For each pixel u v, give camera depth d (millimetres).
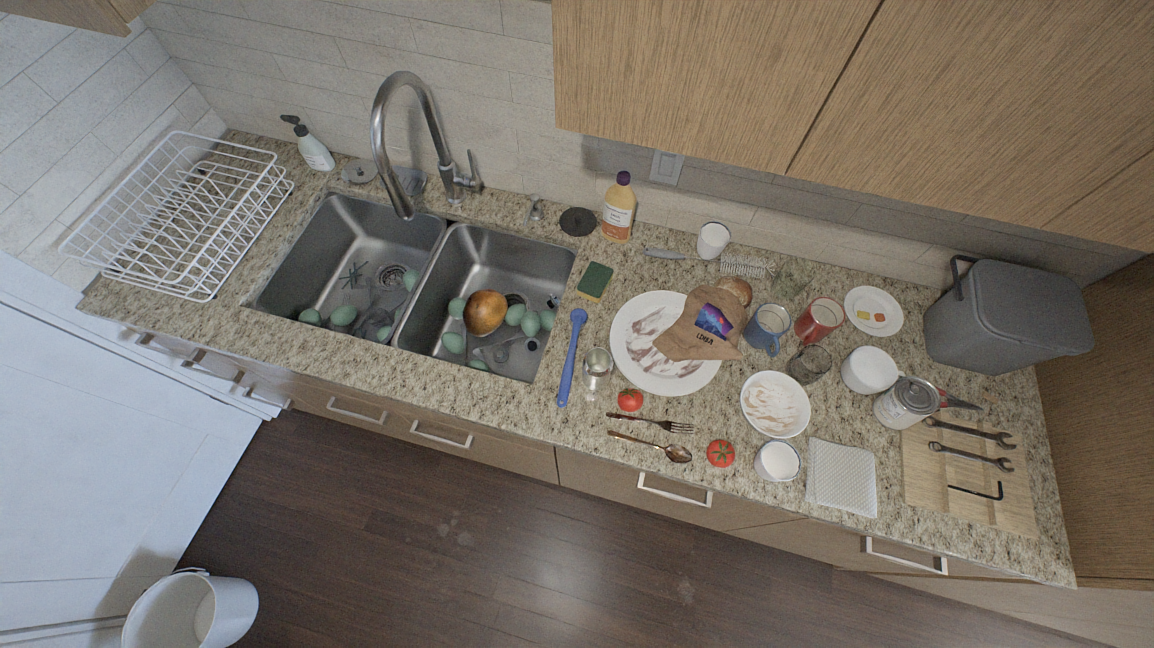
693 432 1030
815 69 537
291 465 1851
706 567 1719
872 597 1687
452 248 1352
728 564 1726
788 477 920
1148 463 879
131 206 1192
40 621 1277
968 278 1031
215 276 1186
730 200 1143
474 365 1278
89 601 1396
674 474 988
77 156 1081
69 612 1347
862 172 637
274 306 1267
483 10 890
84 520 1333
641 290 1195
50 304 1091
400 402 1073
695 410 1053
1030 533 942
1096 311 1049
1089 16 432
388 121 1219
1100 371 1008
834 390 1083
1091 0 422
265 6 1012
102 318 1151
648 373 1062
